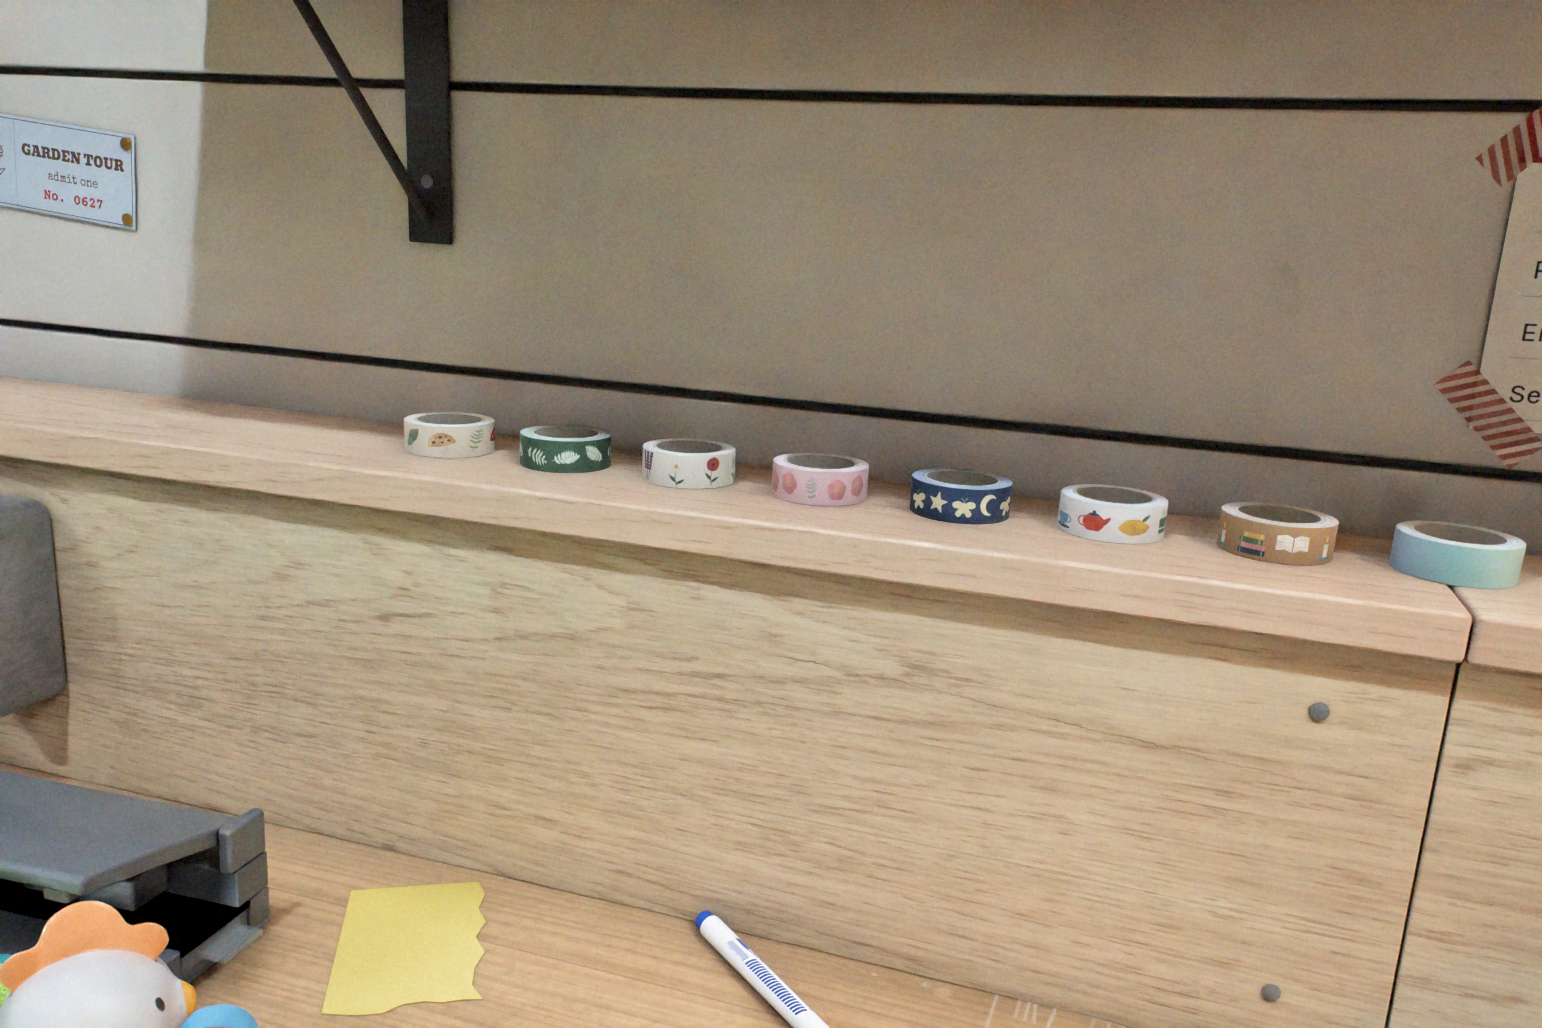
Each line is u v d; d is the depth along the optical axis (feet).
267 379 2.173
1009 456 1.788
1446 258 1.560
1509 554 1.414
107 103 2.148
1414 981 1.449
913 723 1.576
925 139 1.726
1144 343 1.695
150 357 2.242
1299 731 1.425
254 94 2.052
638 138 1.859
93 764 2.058
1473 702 1.360
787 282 1.835
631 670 1.691
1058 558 1.451
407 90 1.946
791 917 1.699
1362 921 1.452
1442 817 1.397
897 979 1.646
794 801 1.656
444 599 1.763
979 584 1.479
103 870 1.414
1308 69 1.560
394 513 1.757
